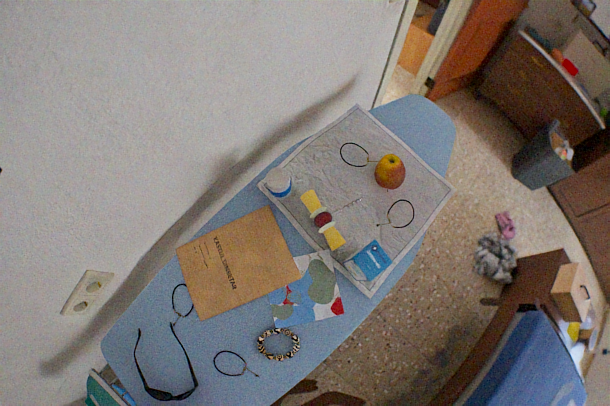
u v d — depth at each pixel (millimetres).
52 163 153
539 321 667
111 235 309
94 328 394
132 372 334
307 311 389
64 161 168
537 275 950
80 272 278
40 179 146
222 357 361
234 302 389
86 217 242
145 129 249
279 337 375
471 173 1442
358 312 389
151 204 354
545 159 1068
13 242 131
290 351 363
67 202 199
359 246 422
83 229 246
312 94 506
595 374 682
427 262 1271
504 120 1615
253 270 406
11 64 52
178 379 341
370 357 1120
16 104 79
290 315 387
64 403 379
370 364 1108
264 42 293
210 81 280
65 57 102
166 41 185
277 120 485
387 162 402
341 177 460
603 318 999
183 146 330
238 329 378
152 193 340
